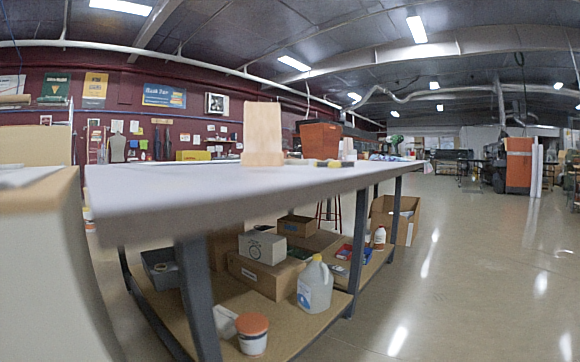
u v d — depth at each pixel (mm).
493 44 2990
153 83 5299
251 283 1165
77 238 382
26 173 358
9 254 112
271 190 300
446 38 3855
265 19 4204
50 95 3242
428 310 997
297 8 3826
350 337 928
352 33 4714
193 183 313
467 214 2843
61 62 3212
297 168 720
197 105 6374
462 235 2056
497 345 464
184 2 3277
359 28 4454
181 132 6050
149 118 5317
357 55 5614
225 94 7094
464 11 2823
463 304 926
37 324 117
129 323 913
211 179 379
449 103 10168
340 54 5889
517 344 370
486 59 4480
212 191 248
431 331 808
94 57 3964
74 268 215
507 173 3801
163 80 5505
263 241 1178
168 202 195
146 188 257
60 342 135
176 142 5952
